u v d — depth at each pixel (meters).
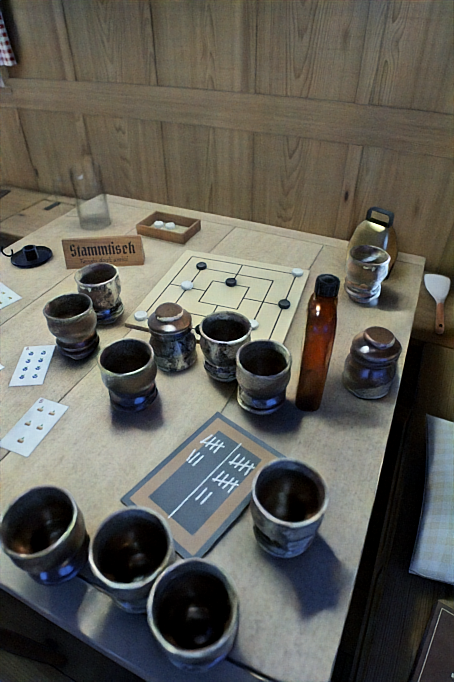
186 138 1.647
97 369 0.727
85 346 0.716
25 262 1.002
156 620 0.359
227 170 1.655
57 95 1.768
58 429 0.630
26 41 1.679
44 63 1.707
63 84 1.723
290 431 0.626
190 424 0.637
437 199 1.389
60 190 2.102
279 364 0.642
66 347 0.709
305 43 1.282
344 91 1.317
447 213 1.402
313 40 1.267
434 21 1.114
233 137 1.565
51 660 0.954
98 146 1.845
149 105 1.621
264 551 0.493
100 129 1.788
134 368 0.658
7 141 2.056
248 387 0.592
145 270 0.974
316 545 0.498
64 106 1.787
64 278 0.953
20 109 1.903
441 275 1.515
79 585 0.463
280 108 1.426
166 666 0.405
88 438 0.617
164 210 1.228
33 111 1.879
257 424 0.637
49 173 2.065
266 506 0.499
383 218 1.506
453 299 1.400
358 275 0.815
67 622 0.434
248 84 1.423
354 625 1.073
